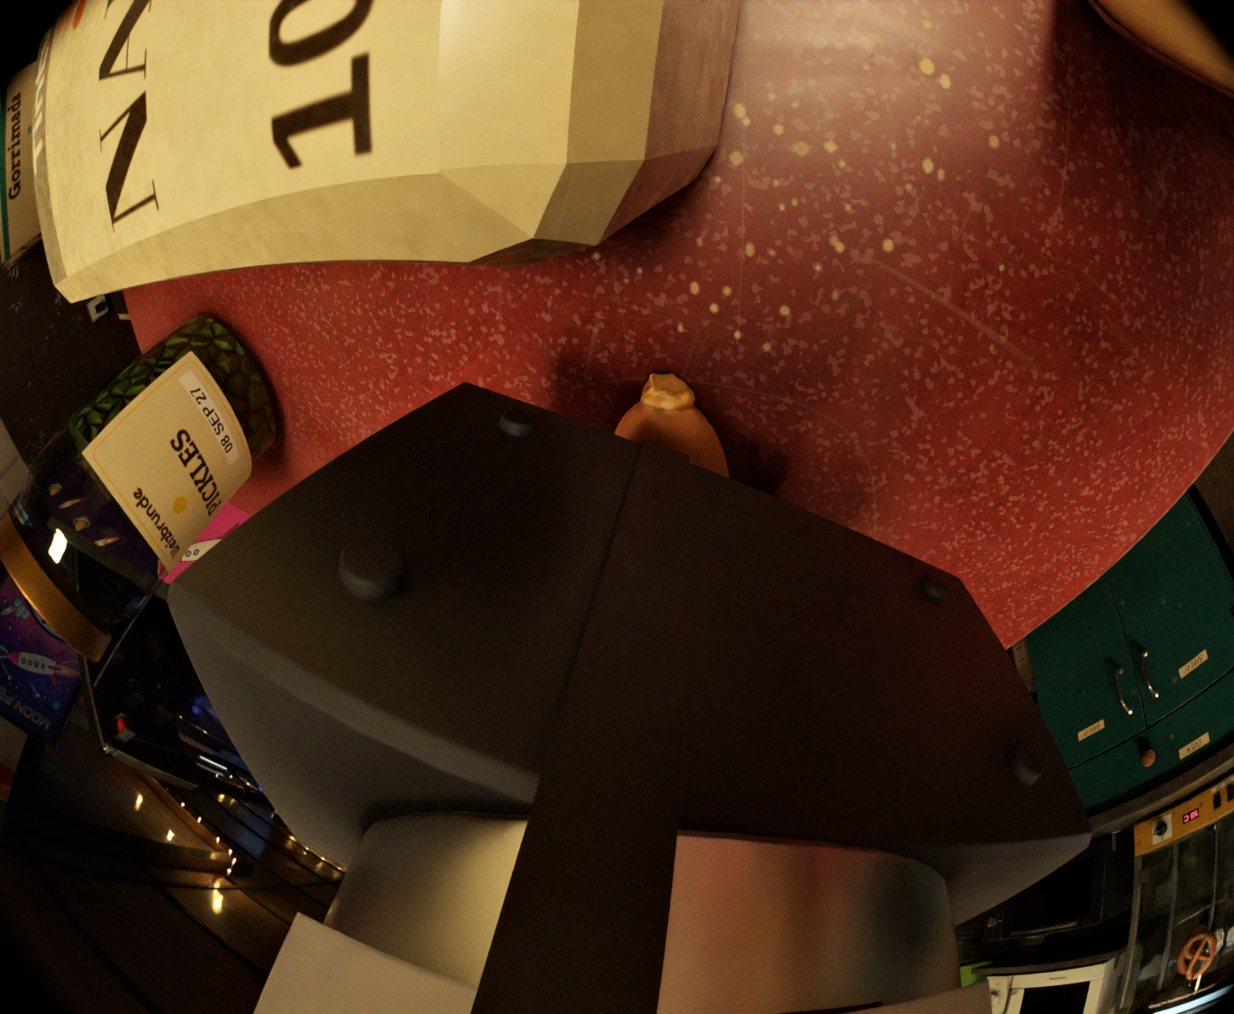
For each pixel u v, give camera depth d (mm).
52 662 733
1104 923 518
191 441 133
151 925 855
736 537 65
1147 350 68
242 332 154
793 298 102
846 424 122
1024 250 71
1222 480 447
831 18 51
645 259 105
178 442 126
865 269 91
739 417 131
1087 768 646
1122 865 510
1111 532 110
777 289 102
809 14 52
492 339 133
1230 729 271
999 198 66
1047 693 890
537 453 65
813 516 81
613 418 143
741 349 116
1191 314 52
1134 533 105
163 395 119
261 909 2200
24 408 605
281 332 149
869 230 84
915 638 58
